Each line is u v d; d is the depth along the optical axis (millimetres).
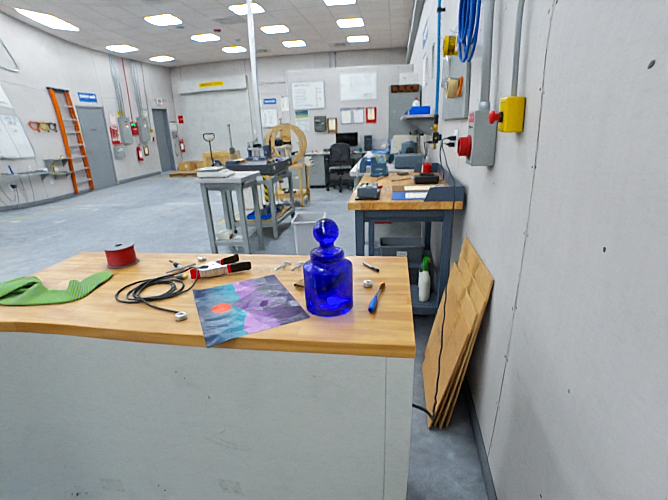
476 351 1597
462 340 1459
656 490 509
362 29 8859
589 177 671
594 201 654
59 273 1081
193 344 739
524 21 1000
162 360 770
